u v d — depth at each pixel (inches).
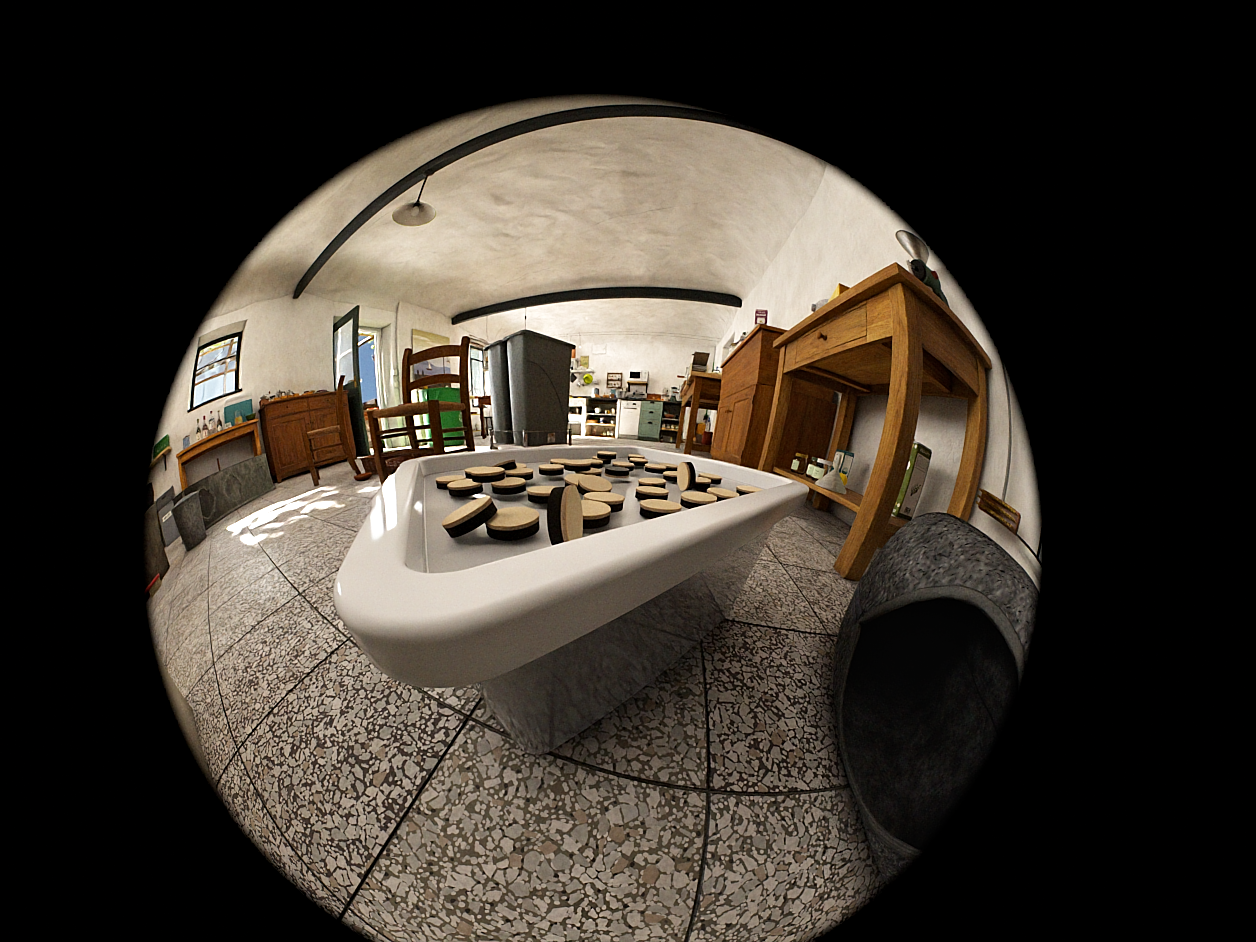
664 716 8.98
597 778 6.85
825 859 2.50
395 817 4.37
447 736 7.55
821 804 4.56
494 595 2.12
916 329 6.03
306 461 69.85
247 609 9.54
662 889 3.42
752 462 48.70
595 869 4.15
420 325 112.91
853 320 13.35
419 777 5.92
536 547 5.01
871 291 8.40
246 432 38.88
